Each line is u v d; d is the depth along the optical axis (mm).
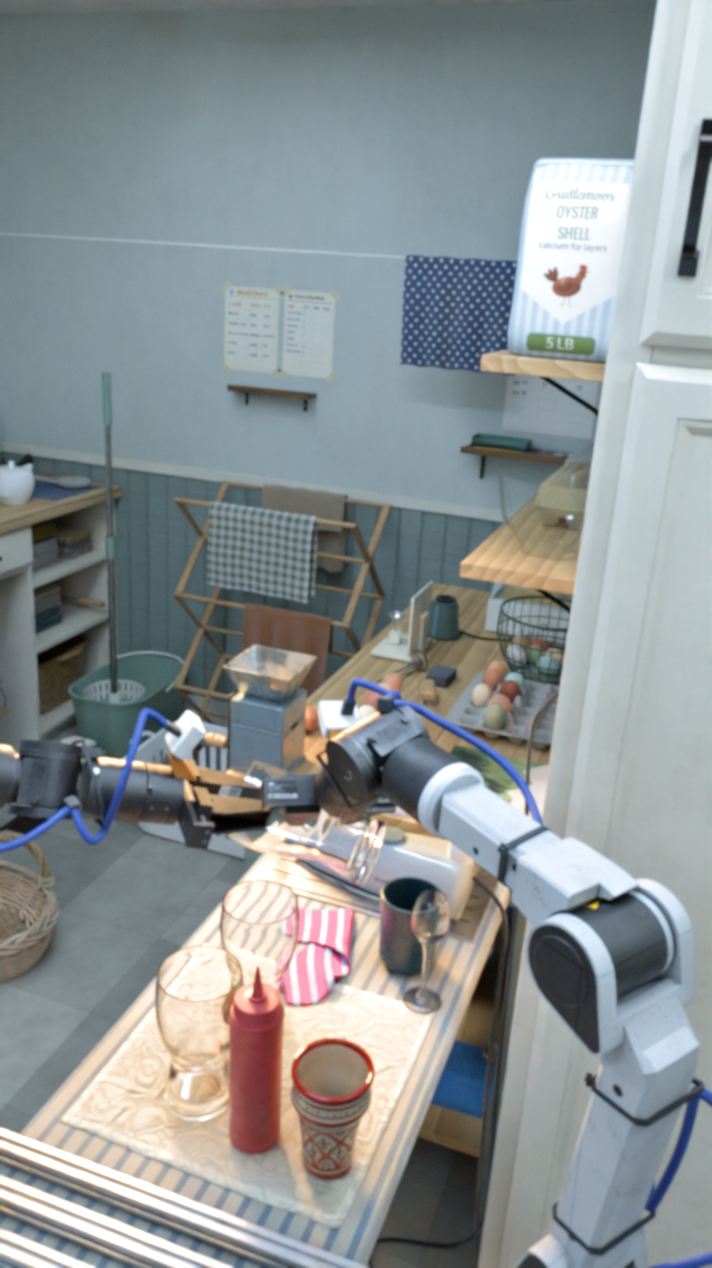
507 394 3082
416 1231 1857
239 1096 957
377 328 3163
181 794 954
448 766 735
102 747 3466
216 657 3757
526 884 650
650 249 832
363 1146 997
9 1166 950
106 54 3202
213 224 3249
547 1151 1129
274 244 3198
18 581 3319
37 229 3477
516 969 1654
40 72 3299
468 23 2810
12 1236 861
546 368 1337
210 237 3266
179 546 3666
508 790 1718
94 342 3533
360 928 1331
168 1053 1098
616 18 2681
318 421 3328
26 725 3500
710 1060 1029
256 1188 943
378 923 1344
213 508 3090
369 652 2314
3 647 3429
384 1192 951
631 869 995
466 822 700
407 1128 1023
